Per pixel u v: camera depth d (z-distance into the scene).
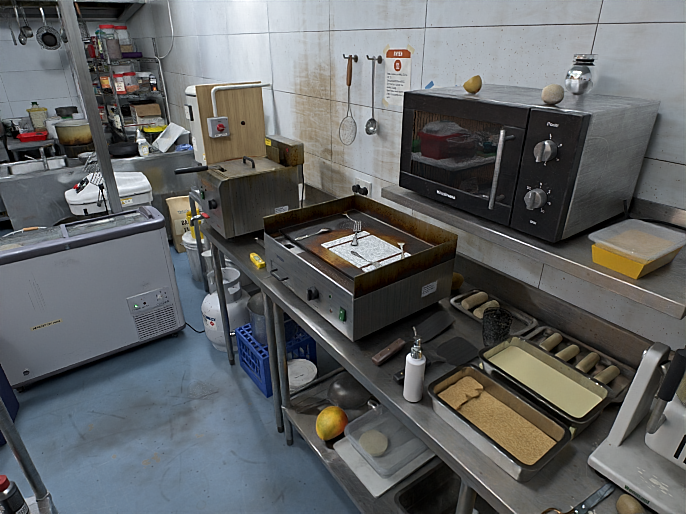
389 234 1.578
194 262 3.350
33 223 3.295
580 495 0.869
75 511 1.754
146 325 2.583
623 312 1.204
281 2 2.197
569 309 1.313
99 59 4.127
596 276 0.832
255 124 2.549
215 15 2.889
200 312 3.051
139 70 4.721
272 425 2.153
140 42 4.635
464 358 1.238
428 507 1.510
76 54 2.399
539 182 0.898
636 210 1.093
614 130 0.882
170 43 3.814
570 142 0.824
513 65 1.276
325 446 1.746
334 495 1.818
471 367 1.122
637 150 0.986
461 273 1.643
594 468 0.900
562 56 1.155
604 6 1.043
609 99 0.975
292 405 1.945
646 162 1.060
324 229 1.599
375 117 1.843
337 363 2.564
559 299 1.344
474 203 1.052
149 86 4.281
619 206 1.042
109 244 2.294
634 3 0.992
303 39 2.124
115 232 2.284
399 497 1.453
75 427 2.142
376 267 1.329
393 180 1.857
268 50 2.433
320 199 2.355
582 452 0.960
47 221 3.346
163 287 2.558
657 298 0.752
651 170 1.056
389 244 1.491
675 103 0.979
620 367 1.187
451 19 1.407
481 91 1.122
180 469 1.931
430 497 1.543
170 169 3.754
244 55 2.693
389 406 1.121
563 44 1.145
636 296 0.781
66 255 2.190
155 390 2.371
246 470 1.927
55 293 2.223
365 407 1.931
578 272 0.860
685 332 1.088
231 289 2.672
